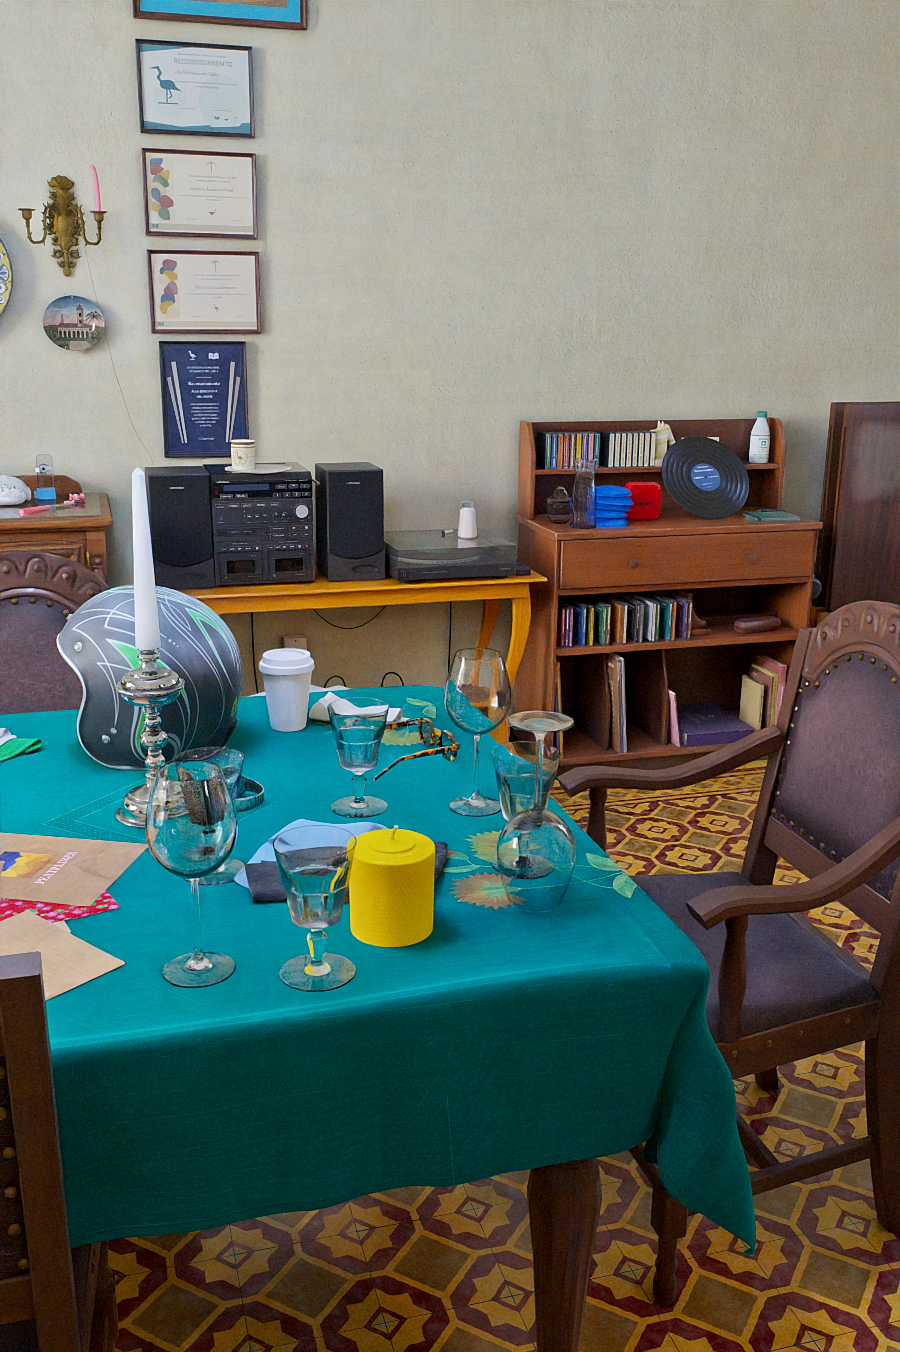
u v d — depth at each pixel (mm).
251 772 1890
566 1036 1307
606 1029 1315
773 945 1951
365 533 3573
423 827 1693
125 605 1858
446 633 4092
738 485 4032
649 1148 1430
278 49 3482
